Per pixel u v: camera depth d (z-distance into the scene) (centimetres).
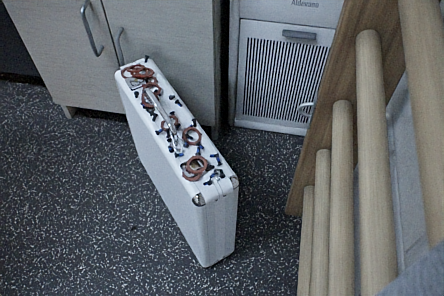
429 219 25.7
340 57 62.5
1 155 120.6
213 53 92.8
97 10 88.5
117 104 114.9
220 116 123.0
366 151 45.7
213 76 98.8
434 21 34.8
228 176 72.9
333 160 63.6
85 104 117.7
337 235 55.6
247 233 106.3
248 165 118.7
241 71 106.7
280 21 91.8
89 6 88.0
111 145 122.8
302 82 106.0
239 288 98.1
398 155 69.2
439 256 15.3
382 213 40.8
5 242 104.8
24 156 120.4
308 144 81.9
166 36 91.1
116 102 114.3
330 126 76.1
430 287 16.2
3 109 131.1
